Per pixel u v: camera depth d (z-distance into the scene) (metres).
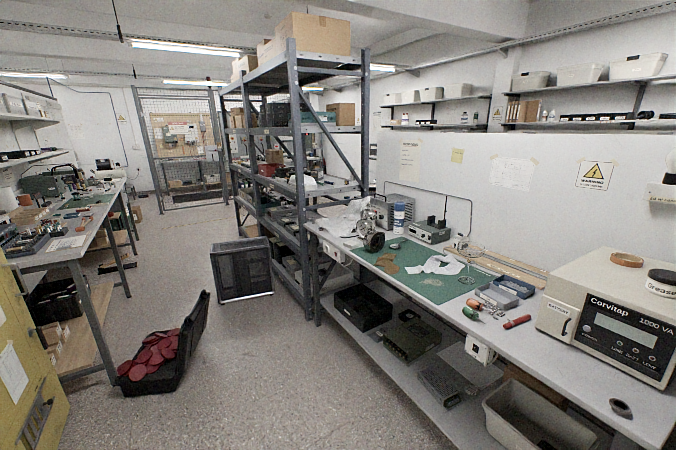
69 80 5.995
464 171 1.608
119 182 3.570
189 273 3.210
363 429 1.523
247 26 4.929
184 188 7.602
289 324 2.346
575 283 0.846
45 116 3.217
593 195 1.139
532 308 1.074
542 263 1.348
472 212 1.613
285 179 2.537
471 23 3.317
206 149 5.567
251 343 2.148
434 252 1.553
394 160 2.075
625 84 3.119
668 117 2.720
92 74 5.087
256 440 1.480
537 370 0.805
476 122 4.414
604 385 0.755
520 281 1.207
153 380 1.692
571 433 1.170
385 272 1.350
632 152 1.023
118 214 4.275
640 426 0.653
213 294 2.793
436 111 5.248
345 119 2.163
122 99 6.502
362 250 1.596
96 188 3.227
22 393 1.227
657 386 0.733
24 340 1.320
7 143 2.724
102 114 6.398
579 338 0.859
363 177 2.331
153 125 6.857
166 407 1.666
